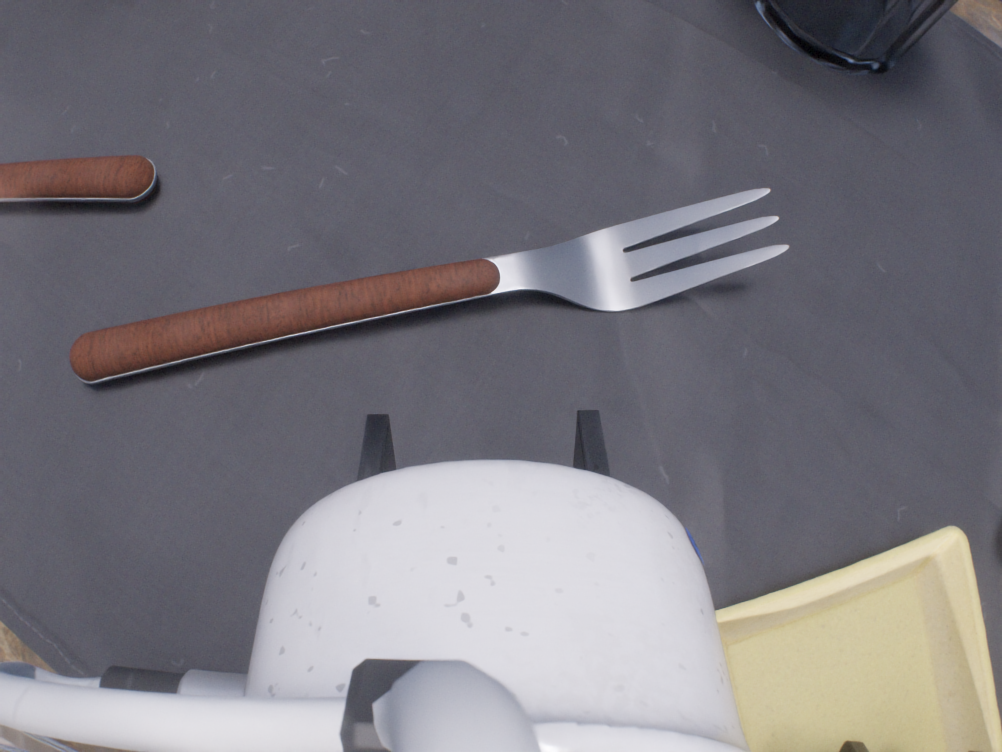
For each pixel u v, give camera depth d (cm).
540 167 22.1
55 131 21.6
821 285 21.8
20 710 6.4
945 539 18.4
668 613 10.0
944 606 18.6
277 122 22.0
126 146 21.6
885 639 18.9
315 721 6.1
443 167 21.8
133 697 6.3
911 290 22.0
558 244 20.9
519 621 9.2
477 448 20.1
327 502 11.8
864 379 21.2
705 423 20.6
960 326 21.8
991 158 23.5
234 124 21.9
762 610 17.9
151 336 18.7
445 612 9.4
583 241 21.3
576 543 10.4
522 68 22.7
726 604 19.5
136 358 18.7
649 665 9.1
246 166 21.6
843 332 21.5
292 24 22.9
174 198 21.3
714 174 22.4
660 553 10.9
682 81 23.1
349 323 19.5
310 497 19.5
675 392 20.8
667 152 22.5
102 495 19.2
